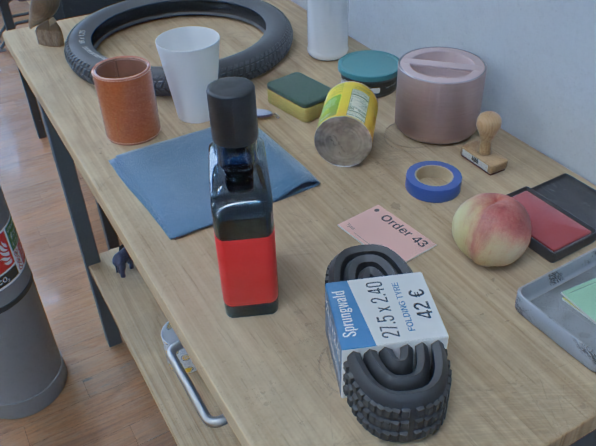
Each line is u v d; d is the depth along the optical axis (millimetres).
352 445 579
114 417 1635
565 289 719
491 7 954
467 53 968
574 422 594
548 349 660
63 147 1450
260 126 1011
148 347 1431
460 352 659
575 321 682
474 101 927
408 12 1120
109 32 1279
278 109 1052
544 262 760
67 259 2100
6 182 2442
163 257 778
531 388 623
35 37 1294
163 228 815
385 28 1191
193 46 1019
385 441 582
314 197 866
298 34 1283
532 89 937
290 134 991
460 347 664
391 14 1162
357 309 614
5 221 1409
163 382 1357
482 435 585
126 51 1235
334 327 608
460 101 913
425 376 562
